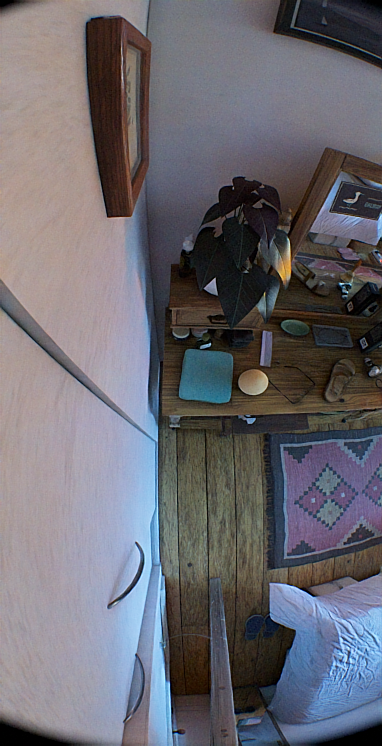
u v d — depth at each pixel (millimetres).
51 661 64
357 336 1083
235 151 441
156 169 492
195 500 1381
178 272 786
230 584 1142
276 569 1194
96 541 257
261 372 874
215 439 1550
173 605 1052
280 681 501
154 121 358
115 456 417
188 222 670
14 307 126
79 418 255
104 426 356
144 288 717
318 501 1398
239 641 909
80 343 226
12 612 71
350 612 671
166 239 735
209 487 1421
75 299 206
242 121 358
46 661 60
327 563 1205
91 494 270
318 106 288
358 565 1184
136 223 481
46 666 55
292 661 580
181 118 354
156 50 171
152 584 898
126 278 434
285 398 929
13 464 128
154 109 327
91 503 265
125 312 446
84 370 239
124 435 511
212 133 394
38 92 62
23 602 86
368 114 271
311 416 1652
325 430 1615
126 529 451
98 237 248
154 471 1350
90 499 264
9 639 52
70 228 173
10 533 106
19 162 85
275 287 581
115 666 200
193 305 733
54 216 142
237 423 1154
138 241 535
